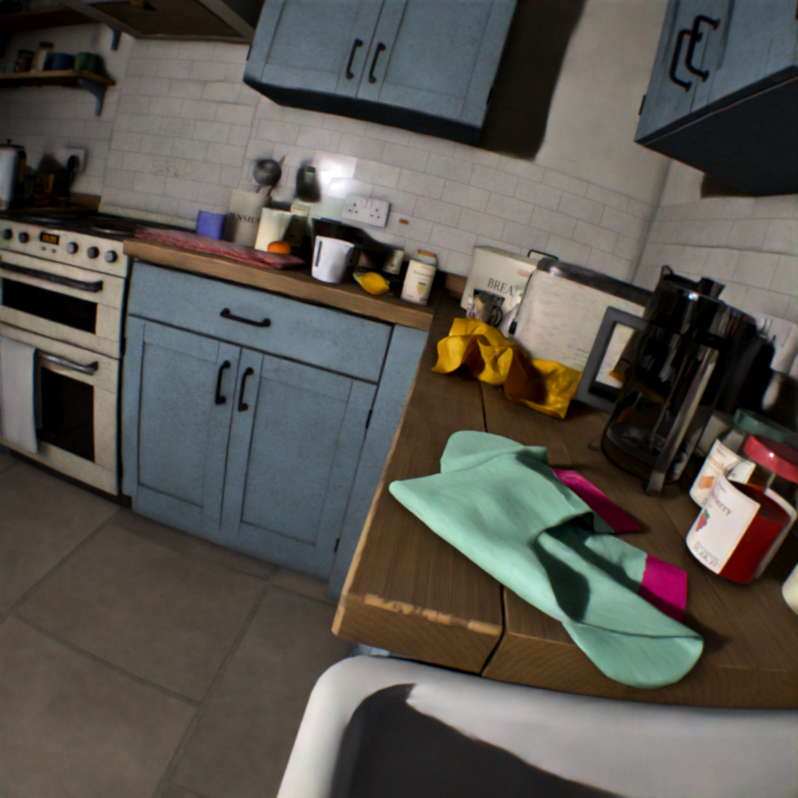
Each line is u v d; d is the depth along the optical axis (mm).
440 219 1563
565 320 748
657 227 1408
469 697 236
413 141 1483
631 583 293
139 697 905
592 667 237
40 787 610
